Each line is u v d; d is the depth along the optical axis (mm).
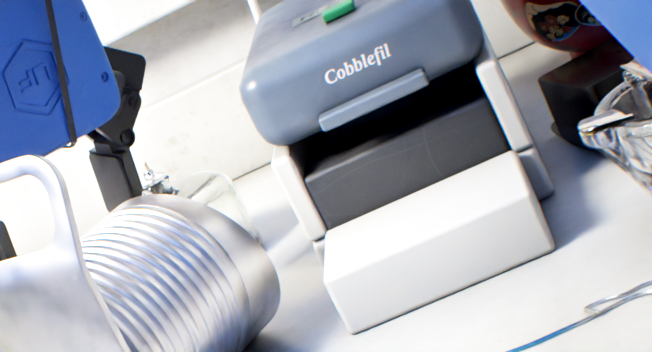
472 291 711
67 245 648
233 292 735
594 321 617
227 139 1116
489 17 1050
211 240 736
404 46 748
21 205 1162
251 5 1018
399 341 702
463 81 842
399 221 747
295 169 784
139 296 694
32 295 672
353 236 762
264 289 758
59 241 651
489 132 759
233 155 1120
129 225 738
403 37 746
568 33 898
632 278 635
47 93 772
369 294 725
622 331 596
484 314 680
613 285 638
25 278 669
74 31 775
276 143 783
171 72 1122
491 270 711
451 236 707
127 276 700
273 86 767
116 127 817
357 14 765
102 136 830
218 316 728
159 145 1126
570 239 707
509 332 650
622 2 124
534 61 1012
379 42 749
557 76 812
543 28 906
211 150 1121
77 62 778
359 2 793
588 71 787
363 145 785
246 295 744
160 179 931
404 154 771
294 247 910
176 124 1117
